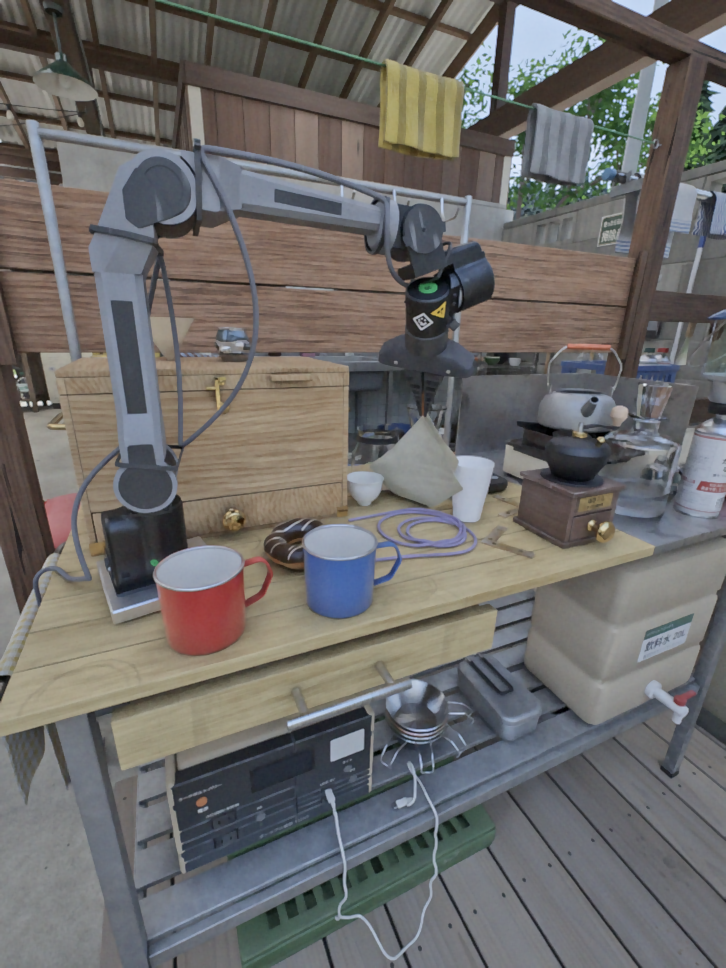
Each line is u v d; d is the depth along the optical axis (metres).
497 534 0.690
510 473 0.963
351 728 0.663
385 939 0.789
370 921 0.813
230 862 0.641
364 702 0.456
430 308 0.532
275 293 0.921
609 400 0.859
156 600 0.482
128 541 0.485
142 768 0.779
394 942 0.786
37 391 5.688
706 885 0.878
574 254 1.203
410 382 0.661
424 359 0.606
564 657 0.909
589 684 0.855
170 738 0.424
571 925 0.814
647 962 0.769
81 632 0.453
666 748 1.167
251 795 0.622
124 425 0.449
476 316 1.137
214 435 0.615
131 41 3.893
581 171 1.132
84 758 0.422
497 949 0.780
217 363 0.659
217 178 0.403
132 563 0.494
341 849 0.653
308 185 2.921
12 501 0.827
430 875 0.874
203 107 2.648
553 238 3.247
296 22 3.842
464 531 0.683
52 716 0.367
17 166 4.965
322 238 0.925
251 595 0.522
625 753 1.151
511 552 0.638
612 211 2.751
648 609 0.808
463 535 0.675
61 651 0.426
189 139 2.736
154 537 0.495
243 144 2.787
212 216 0.428
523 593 1.318
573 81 2.986
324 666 0.476
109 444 0.565
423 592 0.536
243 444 0.636
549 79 3.153
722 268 2.259
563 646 0.905
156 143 5.018
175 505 0.506
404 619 0.499
